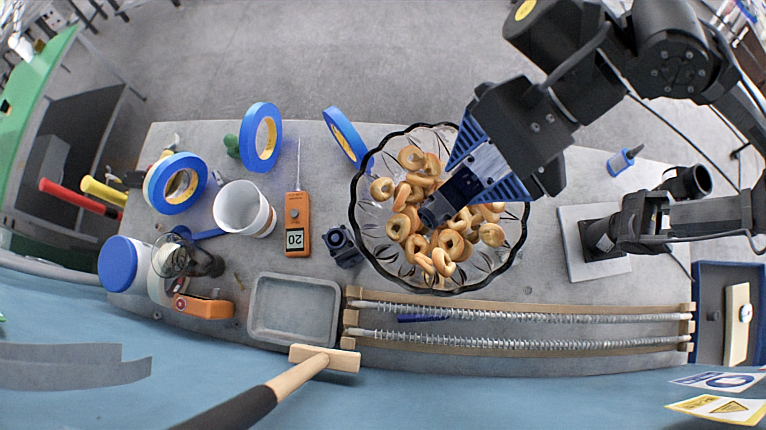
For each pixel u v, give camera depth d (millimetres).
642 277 514
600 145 1496
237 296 548
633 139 1497
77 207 1328
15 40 759
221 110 1670
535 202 565
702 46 120
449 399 350
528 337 504
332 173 600
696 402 173
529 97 202
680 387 301
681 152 1464
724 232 253
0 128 886
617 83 200
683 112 1536
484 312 487
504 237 421
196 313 456
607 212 541
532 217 558
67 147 1428
